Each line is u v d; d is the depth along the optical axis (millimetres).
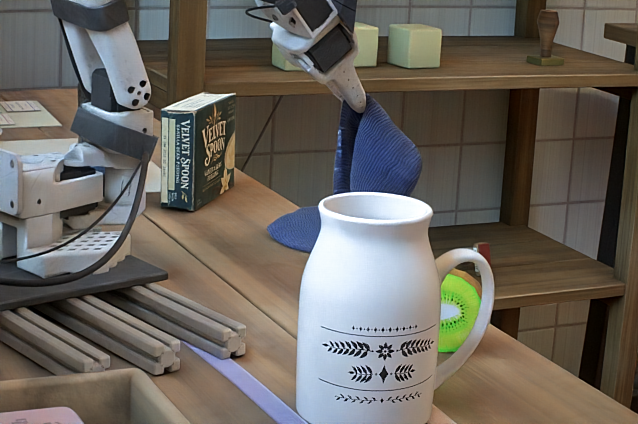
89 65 1039
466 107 2724
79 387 775
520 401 882
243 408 851
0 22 2307
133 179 1045
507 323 2821
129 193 1048
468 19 2678
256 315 1015
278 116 2563
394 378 811
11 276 980
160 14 2421
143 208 1052
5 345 927
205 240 1190
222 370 907
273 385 889
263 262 1138
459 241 2643
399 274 801
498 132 2769
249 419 835
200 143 1266
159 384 880
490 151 2772
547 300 2376
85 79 1048
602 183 2907
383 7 2598
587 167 2881
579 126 2848
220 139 1315
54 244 1004
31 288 958
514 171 2740
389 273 799
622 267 2445
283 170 2594
